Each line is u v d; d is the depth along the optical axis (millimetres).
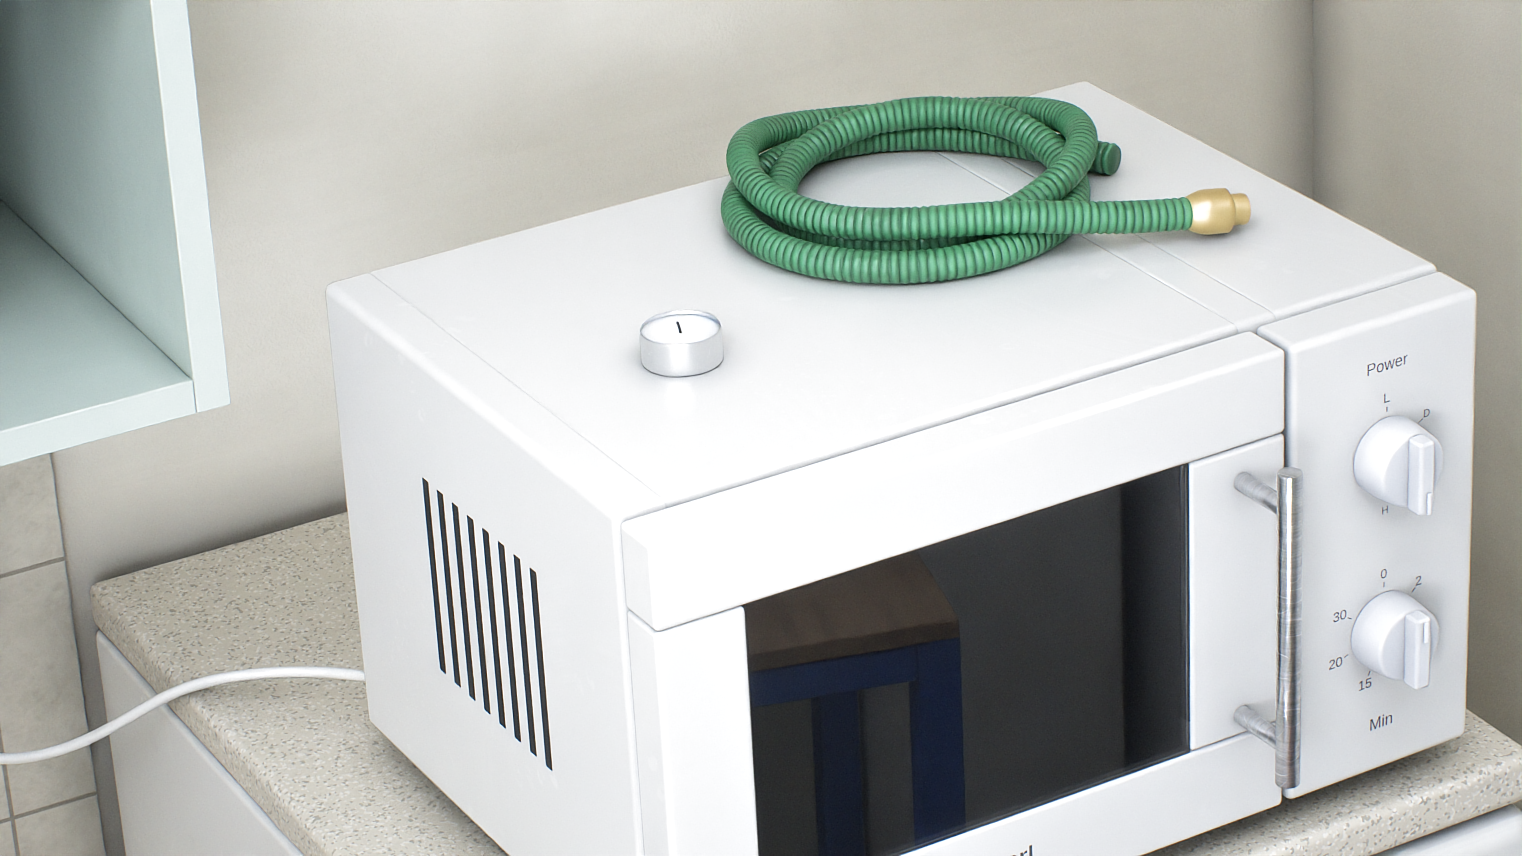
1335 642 2063
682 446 1918
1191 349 1985
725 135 2521
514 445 1941
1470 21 2553
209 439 2425
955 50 2579
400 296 2085
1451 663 2108
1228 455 1985
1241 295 2032
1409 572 2071
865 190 2171
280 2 2349
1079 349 1988
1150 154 2194
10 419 2017
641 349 1993
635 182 2502
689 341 1983
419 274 2106
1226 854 2073
